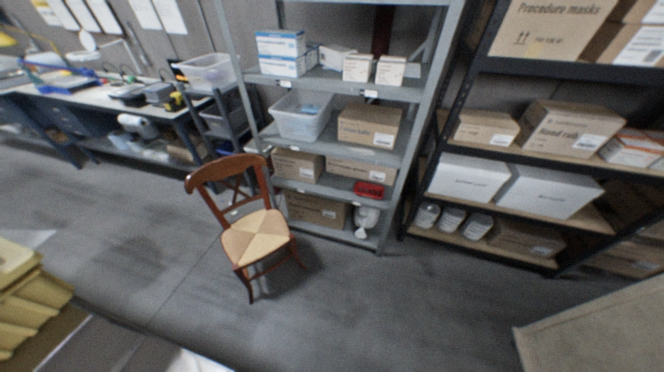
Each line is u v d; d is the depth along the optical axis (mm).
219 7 829
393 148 1184
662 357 670
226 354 1262
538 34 770
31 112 2113
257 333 1339
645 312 728
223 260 1693
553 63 805
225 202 2148
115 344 425
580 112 971
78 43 2217
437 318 1410
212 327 1361
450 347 1298
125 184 2327
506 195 1297
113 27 1919
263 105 2057
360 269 1650
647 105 1265
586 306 899
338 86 903
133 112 1661
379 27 1277
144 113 1633
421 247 1796
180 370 431
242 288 1538
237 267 1188
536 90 1368
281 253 1742
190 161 2062
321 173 1562
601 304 847
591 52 803
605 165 1009
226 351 1272
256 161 1300
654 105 1146
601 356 824
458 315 1425
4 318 307
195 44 1842
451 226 1660
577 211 1337
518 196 1277
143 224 1941
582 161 1031
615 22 735
